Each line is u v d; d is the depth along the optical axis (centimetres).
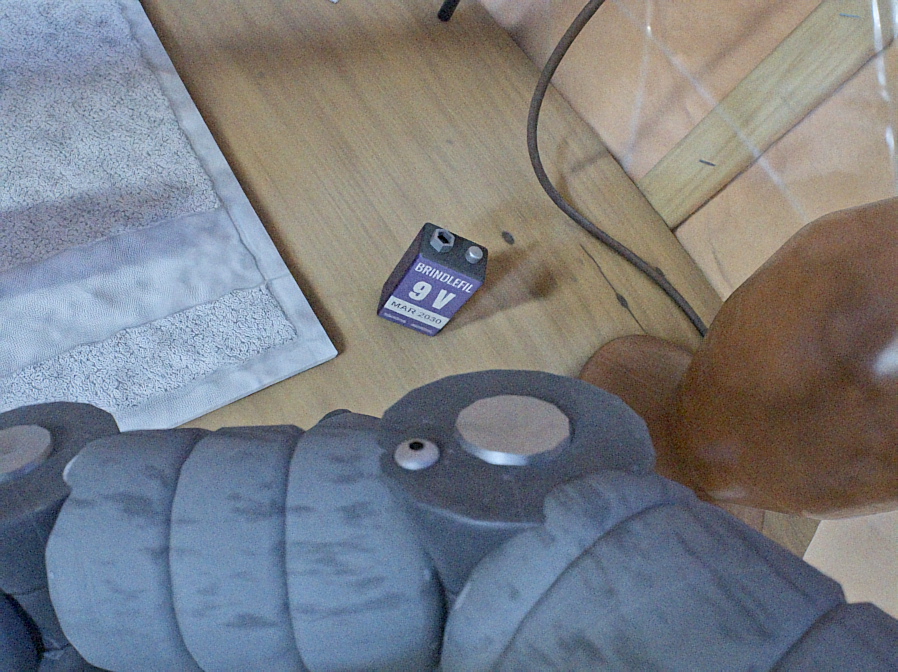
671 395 24.5
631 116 38.9
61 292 17.7
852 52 26.1
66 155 19.9
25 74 20.6
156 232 20.3
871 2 24.3
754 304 18.6
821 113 30.9
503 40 39.1
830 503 17.1
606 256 32.1
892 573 34.0
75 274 18.2
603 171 36.3
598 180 35.5
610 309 30.1
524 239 29.7
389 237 25.7
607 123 40.3
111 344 17.8
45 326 17.0
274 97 26.7
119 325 18.2
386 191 27.0
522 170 32.4
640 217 35.7
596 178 35.5
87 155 20.4
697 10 32.5
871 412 14.3
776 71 29.5
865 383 14.4
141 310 18.8
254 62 27.3
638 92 37.7
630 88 38.0
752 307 18.6
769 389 17.2
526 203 31.1
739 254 35.4
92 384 16.9
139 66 23.4
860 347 14.5
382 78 31.0
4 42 20.8
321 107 27.8
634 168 40.9
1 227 17.6
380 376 22.3
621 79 38.2
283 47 28.7
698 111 36.2
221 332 19.7
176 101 23.4
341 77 29.5
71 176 19.7
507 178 31.4
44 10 22.5
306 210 24.4
